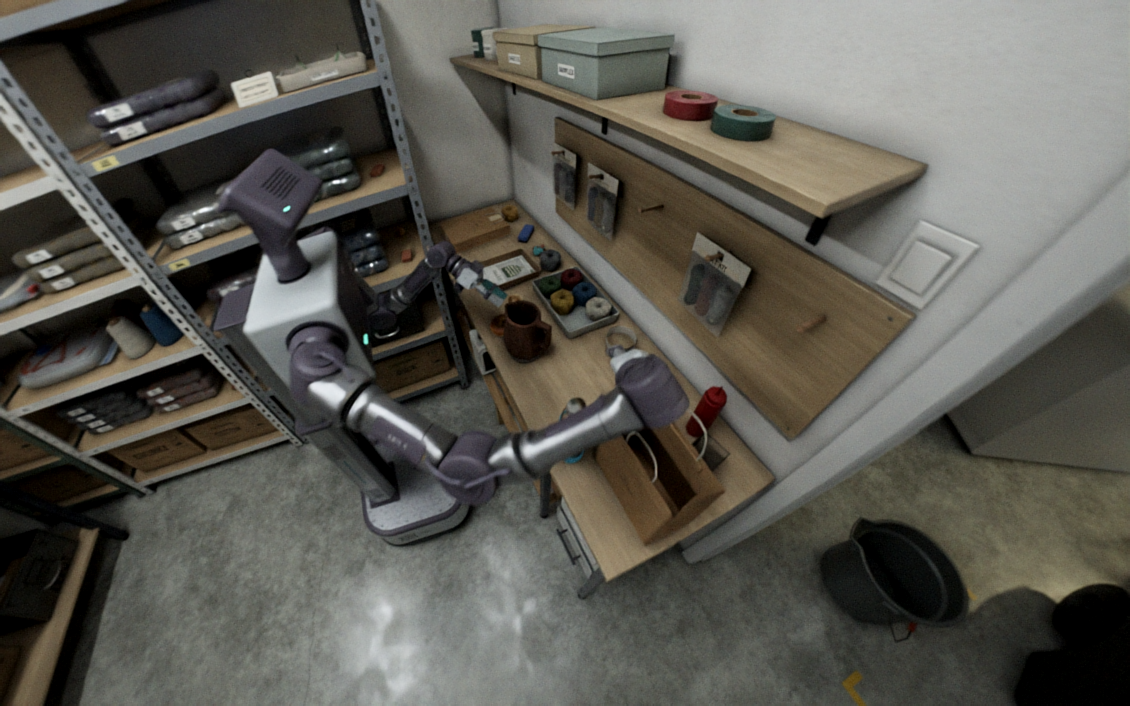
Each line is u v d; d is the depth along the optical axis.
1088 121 0.255
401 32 1.318
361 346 0.788
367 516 1.380
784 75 0.519
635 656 1.105
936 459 1.369
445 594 1.340
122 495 1.764
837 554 1.124
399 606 1.319
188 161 1.312
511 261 1.556
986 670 0.868
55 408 1.485
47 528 1.627
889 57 0.385
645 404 0.440
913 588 1.006
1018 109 0.296
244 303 0.760
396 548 1.494
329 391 0.593
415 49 1.374
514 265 1.533
